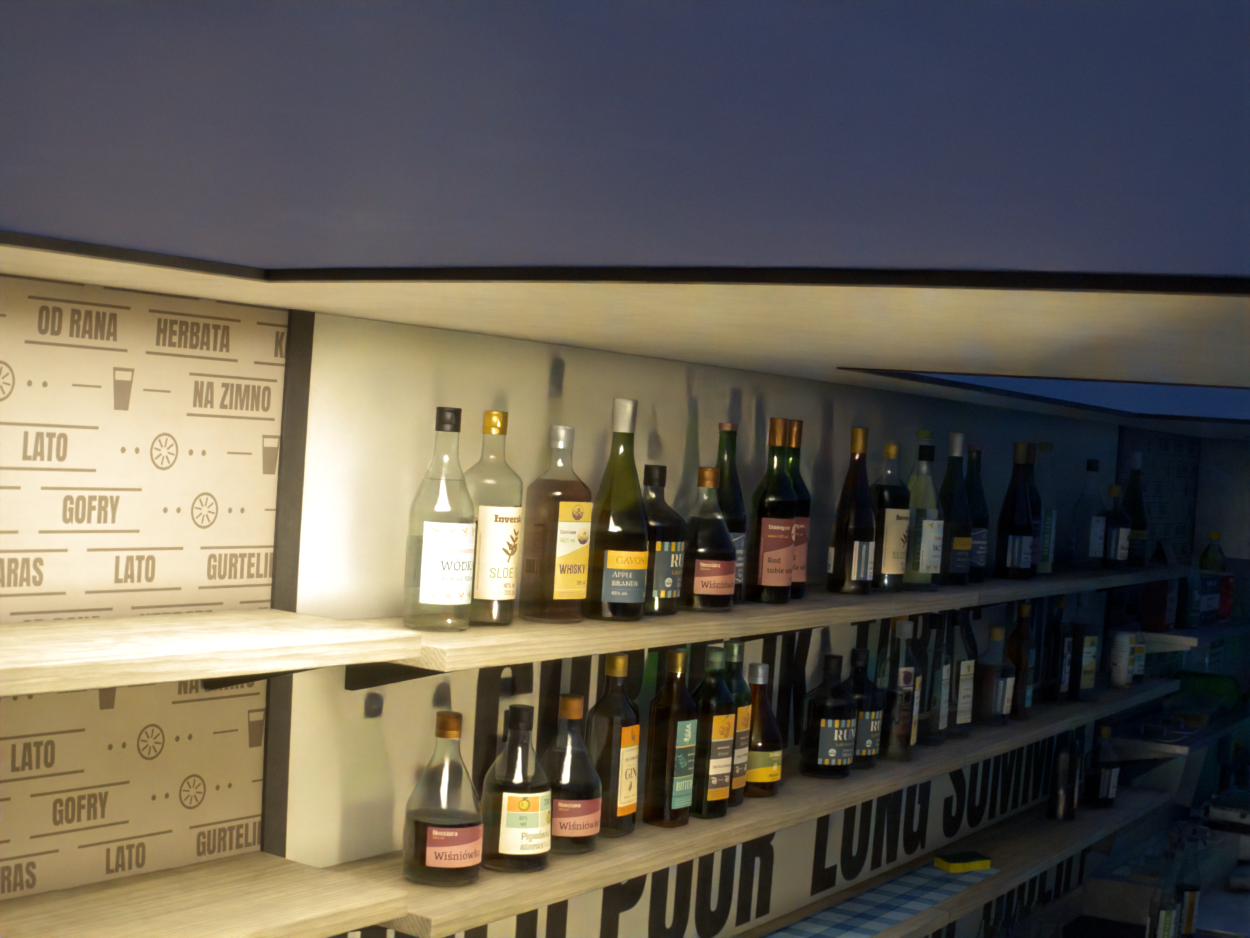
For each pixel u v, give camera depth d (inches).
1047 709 156.06
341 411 83.74
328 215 44.46
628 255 50.15
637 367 105.45
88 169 37.52
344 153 33.73
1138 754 188.59
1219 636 192.09
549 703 100.17
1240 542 215.04
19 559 67.97
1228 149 26.33
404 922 78.00
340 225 46.67
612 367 103.18
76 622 69.49
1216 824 219.63
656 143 30.51
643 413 106.38
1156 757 187.42
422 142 31.91
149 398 73.35
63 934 64.30
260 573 79.83
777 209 38.08
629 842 95.06
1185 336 59.88
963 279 47.70
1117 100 23.62
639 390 105.82
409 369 87.77
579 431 100.79
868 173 32.11
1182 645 186.15
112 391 71.56
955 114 25.77
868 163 30.97
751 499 118.49
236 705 79.00
